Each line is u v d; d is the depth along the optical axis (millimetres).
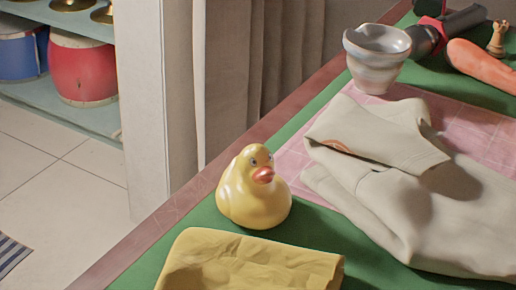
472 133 807
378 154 715
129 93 1642
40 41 2347
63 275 1705
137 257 612
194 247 603
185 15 1553
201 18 1374
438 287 592
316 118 822
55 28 2162
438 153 719
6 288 1652
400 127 753
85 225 1873
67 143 2207
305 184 704
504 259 604
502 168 748
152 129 1661
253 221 634
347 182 682
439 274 606
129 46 1565
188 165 1794
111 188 2018
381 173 686
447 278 602
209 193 695
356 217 652
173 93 1611
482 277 590
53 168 2089
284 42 1783
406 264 604
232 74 1568
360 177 676
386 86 864
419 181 699
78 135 2249
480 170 738
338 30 1963
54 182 2030
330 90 883
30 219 1881
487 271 589
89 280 584
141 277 591
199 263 588
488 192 706
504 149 781
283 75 1838
